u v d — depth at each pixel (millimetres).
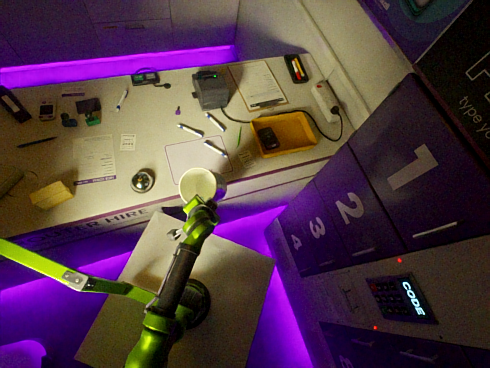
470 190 500
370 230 793
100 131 1071
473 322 558
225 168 1095
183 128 1131
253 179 1238
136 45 2257
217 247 1083
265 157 1133
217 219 690
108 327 910
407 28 926
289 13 1589
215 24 2330
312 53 1476
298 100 1323
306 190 1110
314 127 1267
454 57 470
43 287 1592
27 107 1062
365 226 810
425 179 582
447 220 557
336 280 1057
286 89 1341
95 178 986
